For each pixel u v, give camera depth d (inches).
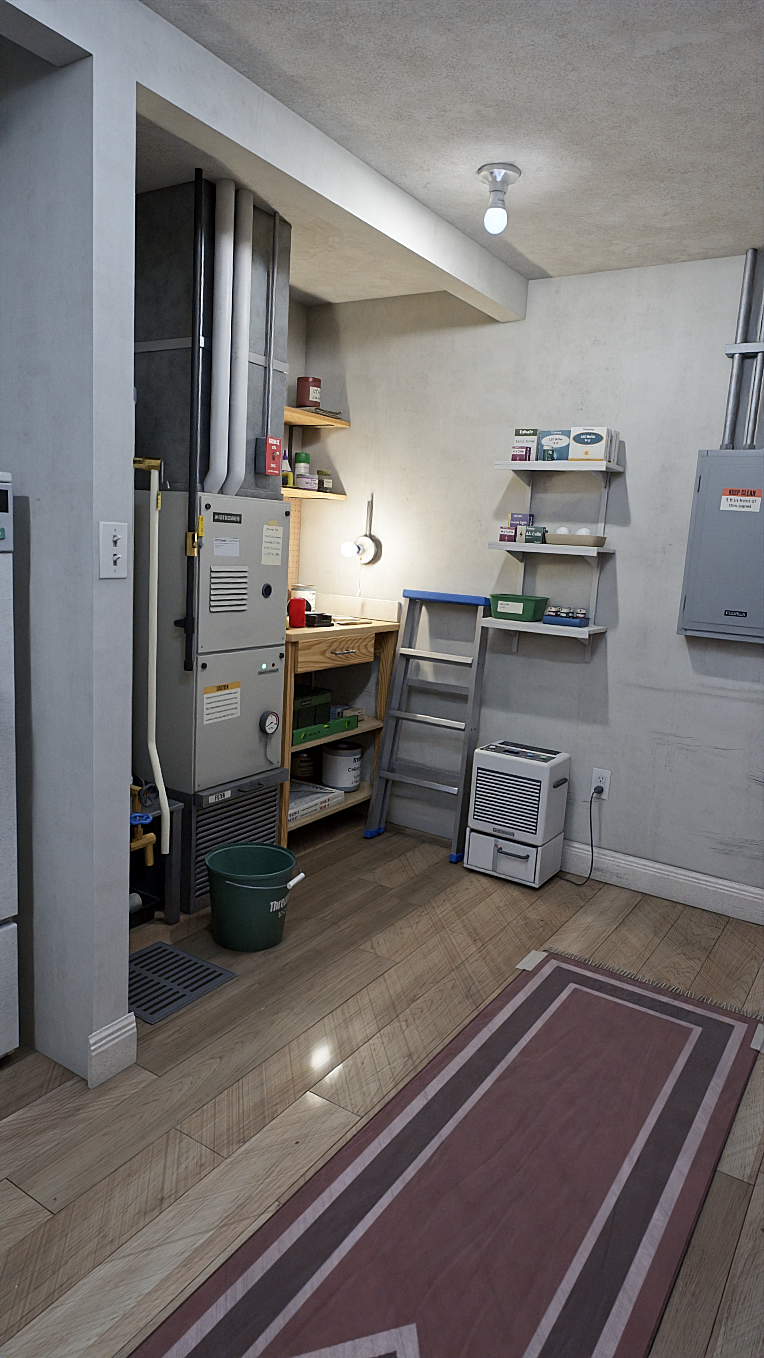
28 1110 71.73
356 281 130.59
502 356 128.43
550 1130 72.81
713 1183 68.15
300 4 62.83
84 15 60.08
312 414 135.57
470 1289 56.85
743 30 62.71
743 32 62.95
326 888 120.22
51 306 66.68
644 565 120.47
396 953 102.63
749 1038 88.63
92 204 62.90
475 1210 63.60
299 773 149.71
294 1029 85.69
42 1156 66.65
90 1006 74.48
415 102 75.93
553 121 77.82
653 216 98.37
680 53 66.07
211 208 96.71
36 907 77.23
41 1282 55.69
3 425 71.73
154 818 110.93
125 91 63.74
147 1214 61.68
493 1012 90.59
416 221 98.37
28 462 70.47
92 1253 58.12
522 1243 60.85
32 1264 56.98
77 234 64.14
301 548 153.47
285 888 101.49
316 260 121.68
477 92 73.61
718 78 69.20
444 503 136.65
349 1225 61.51
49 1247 58.39
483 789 125.99
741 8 60.22
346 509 147.14
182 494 101.47
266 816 119.52
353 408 143.98
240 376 101.26
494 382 129.61
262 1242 59.58
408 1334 53.36
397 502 141.40
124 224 65.36
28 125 65.72
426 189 94.67
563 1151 70.38
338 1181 65.62
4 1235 59.17
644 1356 52.87
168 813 94.36
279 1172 66.49
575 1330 54.33
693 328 113.35
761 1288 58.58
